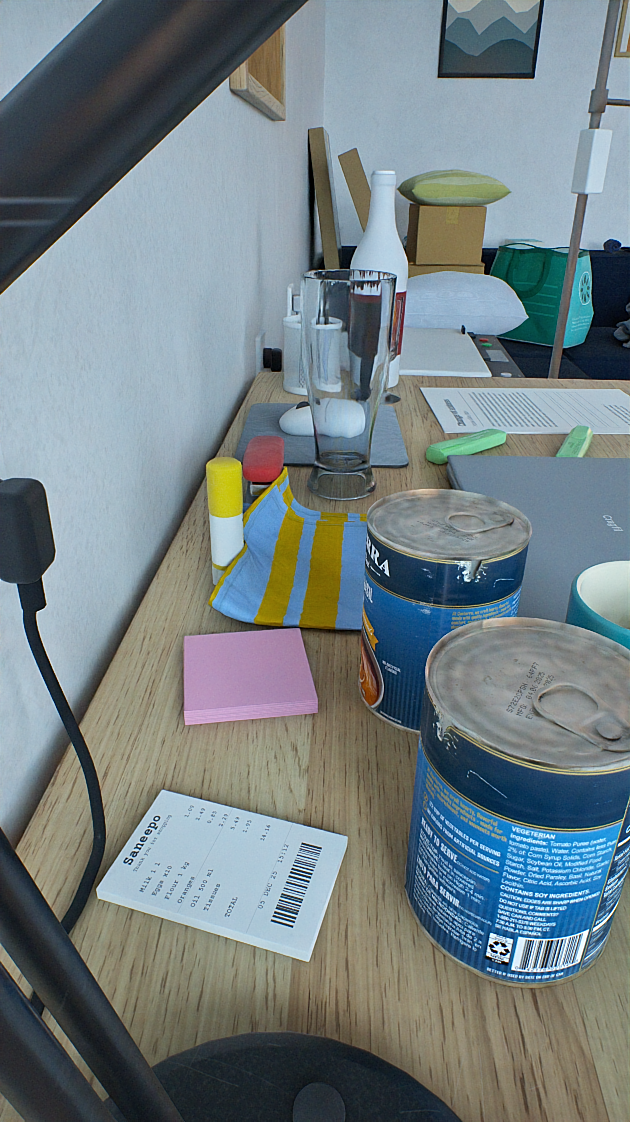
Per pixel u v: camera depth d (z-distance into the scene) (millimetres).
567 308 1674
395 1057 258
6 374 346
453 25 3123
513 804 242
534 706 260
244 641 469
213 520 524
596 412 969
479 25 3118
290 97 1702
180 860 323
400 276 1002
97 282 465
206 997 276
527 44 3139
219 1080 233
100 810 334
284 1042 245
